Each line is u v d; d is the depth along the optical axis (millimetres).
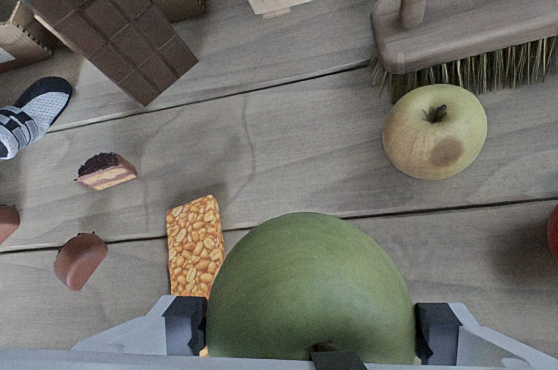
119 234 350
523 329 227
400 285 123
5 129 387
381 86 309
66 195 391
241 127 355
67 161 411
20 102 414
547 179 255
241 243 136
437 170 247
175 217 320
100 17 319
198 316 130
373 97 322
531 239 244
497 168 268
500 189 262
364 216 289
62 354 87
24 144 408
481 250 251
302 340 110
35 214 395
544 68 272
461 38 256
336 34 362
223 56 399
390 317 112
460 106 239
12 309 355
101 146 404
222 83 384
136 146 388
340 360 82
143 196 359
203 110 378
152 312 123
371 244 130
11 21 449
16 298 359
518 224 250
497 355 102
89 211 373
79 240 339
